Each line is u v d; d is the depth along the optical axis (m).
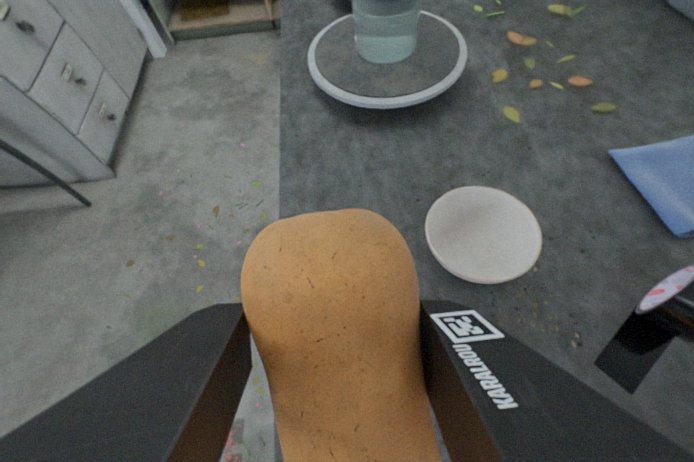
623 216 0.482
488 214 0.466
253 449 1.157
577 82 0.614
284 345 0.098
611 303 0.424
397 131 0.592
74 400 0.077
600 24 0.693
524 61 0.652
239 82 2.129
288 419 0.102
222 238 1.578
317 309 0.094
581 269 0.448
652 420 0.367
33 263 1.579
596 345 0.402
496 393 0.079
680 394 0.377
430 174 0.542
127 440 0.067
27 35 1.457
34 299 1.490
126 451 0.064
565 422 0.071
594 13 0.712
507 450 0.065
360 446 0.095
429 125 0.594
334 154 0.576
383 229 0.107
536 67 0.649
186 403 0.075
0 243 1.642
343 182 0.546
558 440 0.067
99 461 0.063
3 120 1.496
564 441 0.067
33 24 1.494
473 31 0.718
